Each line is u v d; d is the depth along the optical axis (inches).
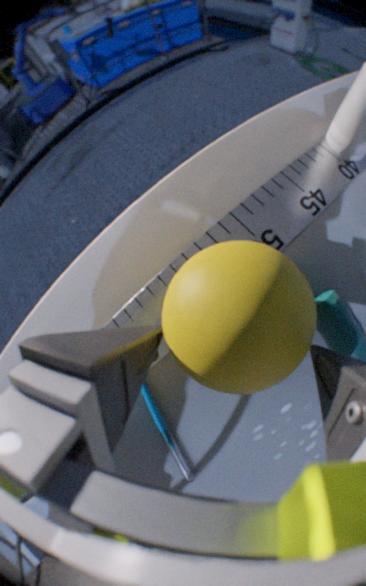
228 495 4.78
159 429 5.00
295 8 24.44
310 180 5.31
